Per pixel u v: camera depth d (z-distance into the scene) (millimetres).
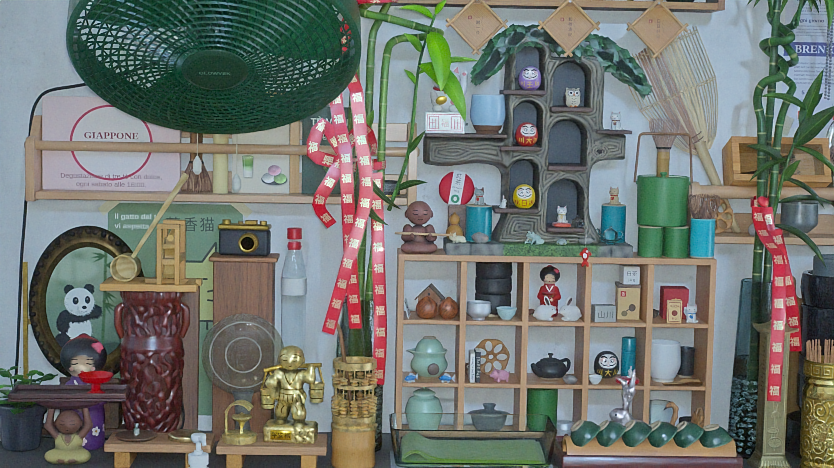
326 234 2752
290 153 2648
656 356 2680
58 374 2762
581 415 2654
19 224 2732
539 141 2670
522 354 2639
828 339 2620
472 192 2700
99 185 2688
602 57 2632
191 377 2743
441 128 2633
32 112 2682
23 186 2725
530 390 2687
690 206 2659
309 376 2519
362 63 2722
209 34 2214
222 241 2686
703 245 2630
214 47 2315
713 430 2538
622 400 2599
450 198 2695
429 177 2747
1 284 2742
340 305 2528
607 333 2788
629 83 2645
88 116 2675
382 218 2580
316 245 2753
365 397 2509
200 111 2398
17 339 2729
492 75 2732
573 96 2630
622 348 2725
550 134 2699
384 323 2578
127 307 2597
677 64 2741
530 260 2622
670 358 2676
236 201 2646
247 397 2624
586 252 2606
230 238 2684
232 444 2504
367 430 2512
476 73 2628
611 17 2728
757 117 2599
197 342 2742
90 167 2685
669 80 2736
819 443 2528
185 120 2432
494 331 2780
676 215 2638
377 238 2581
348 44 2290
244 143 2690
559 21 2619
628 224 2768
